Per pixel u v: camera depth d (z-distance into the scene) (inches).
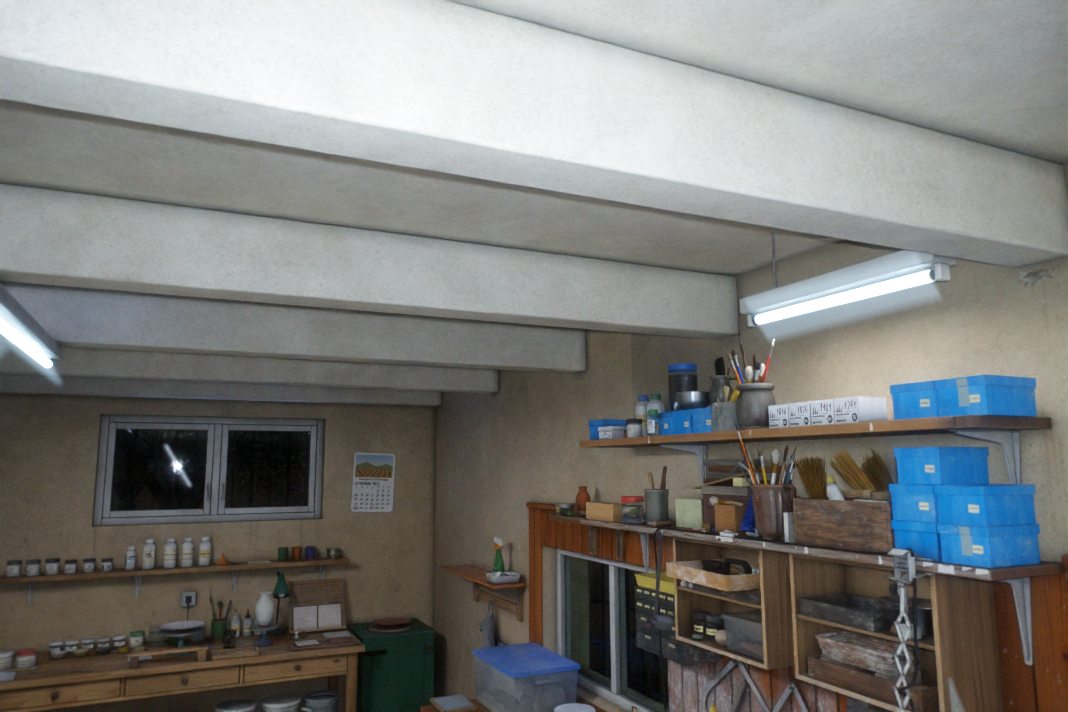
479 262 88.75
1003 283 70.83
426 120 40.93
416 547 217.76
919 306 78.80
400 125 40.29
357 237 82.90
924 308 78.26
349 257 82.23
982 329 72.44
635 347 127.88
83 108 37.80
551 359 139.96
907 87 52.85
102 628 182.82
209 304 116.08
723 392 98.92
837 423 76.86
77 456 185.26
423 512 219.96
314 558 201.34
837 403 77.00
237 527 198.42
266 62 37.65
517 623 164.69
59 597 179.97
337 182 69.95
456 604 200.14
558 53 45.15
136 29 35.27
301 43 38.54
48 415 183.81
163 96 36.62
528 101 43.83
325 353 122.58
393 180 69.53
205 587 193.40
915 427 66.72
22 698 153.57
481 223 81.95
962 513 63.65
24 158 64.20
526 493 164.22
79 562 182.58
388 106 40.10
